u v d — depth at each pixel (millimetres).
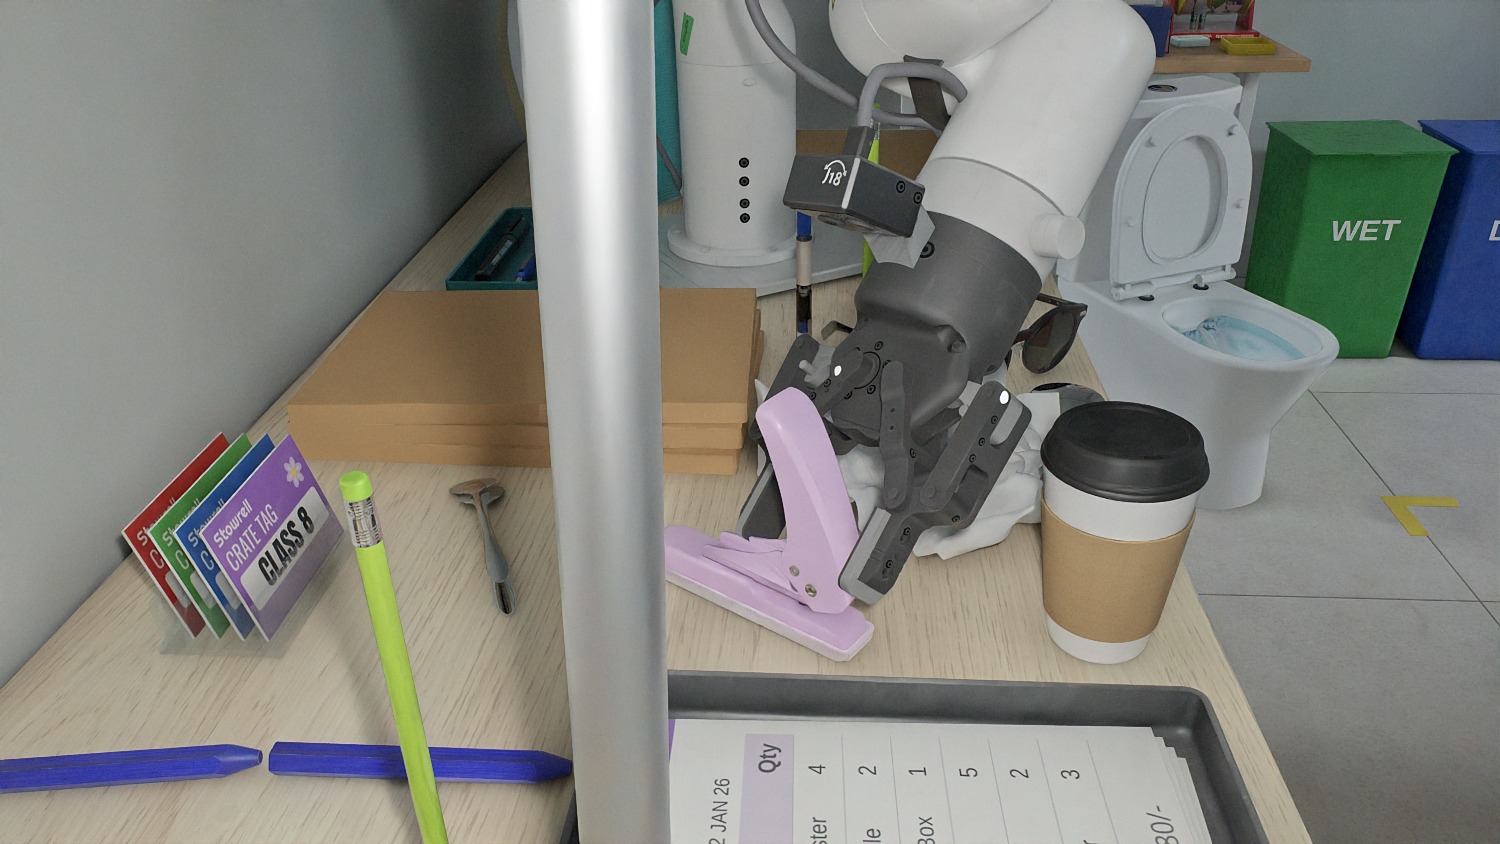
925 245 490
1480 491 2238
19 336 514
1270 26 2734
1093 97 497
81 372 557
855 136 476
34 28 520
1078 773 426
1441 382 2658
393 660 304
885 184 457
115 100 580
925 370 492
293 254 775
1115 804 412
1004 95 500
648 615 199
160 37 618
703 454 638
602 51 151
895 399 488
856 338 533
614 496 184
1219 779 415
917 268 489
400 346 719
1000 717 454
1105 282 2340
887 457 479
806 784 424
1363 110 2809
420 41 1006
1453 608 1918
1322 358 1994
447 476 649
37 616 528
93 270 565
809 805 415
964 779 425
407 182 980
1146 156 2120
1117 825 403
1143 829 402
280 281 757
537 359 696
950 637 510
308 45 792
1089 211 2249
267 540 530
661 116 1053
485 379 673
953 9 453
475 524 604
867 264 659
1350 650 1832
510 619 531
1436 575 2001
